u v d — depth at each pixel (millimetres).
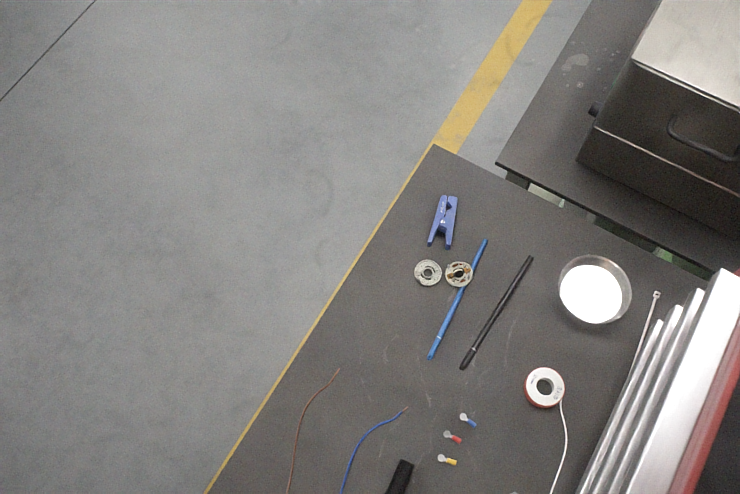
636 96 951
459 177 1140
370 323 1045
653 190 1100
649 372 861
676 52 908
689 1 940
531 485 964
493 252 1092
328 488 956
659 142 1002
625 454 764
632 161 1068
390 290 1065
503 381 1017
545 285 1074
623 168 1093
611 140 1053
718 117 906
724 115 898
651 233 1110
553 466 974
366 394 1005
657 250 1531
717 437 679
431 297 1062
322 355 1025
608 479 772
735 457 672
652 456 702
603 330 1049
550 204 1125
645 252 1098
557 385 1001
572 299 1057
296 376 1013
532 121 1183
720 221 1078
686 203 1084
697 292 835
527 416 999
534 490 962
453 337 1040
